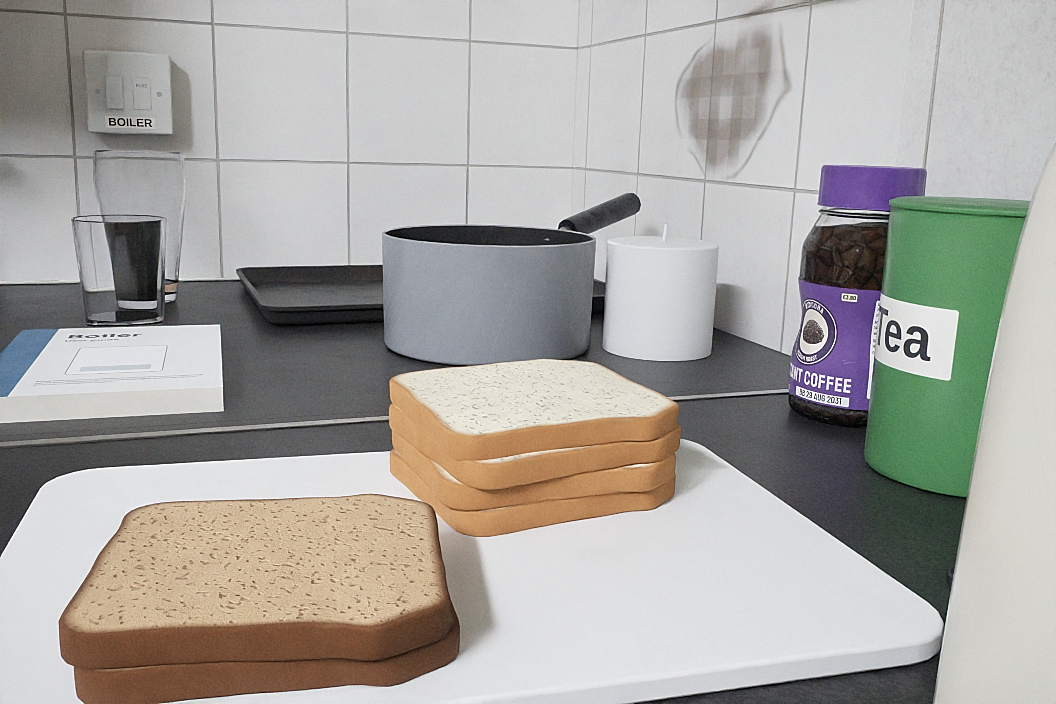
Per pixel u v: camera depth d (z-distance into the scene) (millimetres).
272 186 1142
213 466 484
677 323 790
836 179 607
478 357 747
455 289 737
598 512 433
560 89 1238
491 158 1226
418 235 870
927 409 502
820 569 388
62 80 1045
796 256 816
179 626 282
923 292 496
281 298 1023
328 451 543
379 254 1203
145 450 535
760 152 859
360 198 1180
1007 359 189
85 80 1023
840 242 604
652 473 435
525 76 1218
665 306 786
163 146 1093
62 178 1065
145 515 358
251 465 487
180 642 281
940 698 207
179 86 1085
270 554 330
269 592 303
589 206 1220
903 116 688
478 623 336
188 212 1117
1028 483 179
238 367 729
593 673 307
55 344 713
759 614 349
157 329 778
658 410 439
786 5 814
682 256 778
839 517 470
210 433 569
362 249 1194
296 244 1166
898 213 511
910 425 510
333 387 680
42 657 306
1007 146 603
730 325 919
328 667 292
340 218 1177
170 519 355
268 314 883
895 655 333
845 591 370
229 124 1112
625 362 787
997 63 608
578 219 914
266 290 1072
